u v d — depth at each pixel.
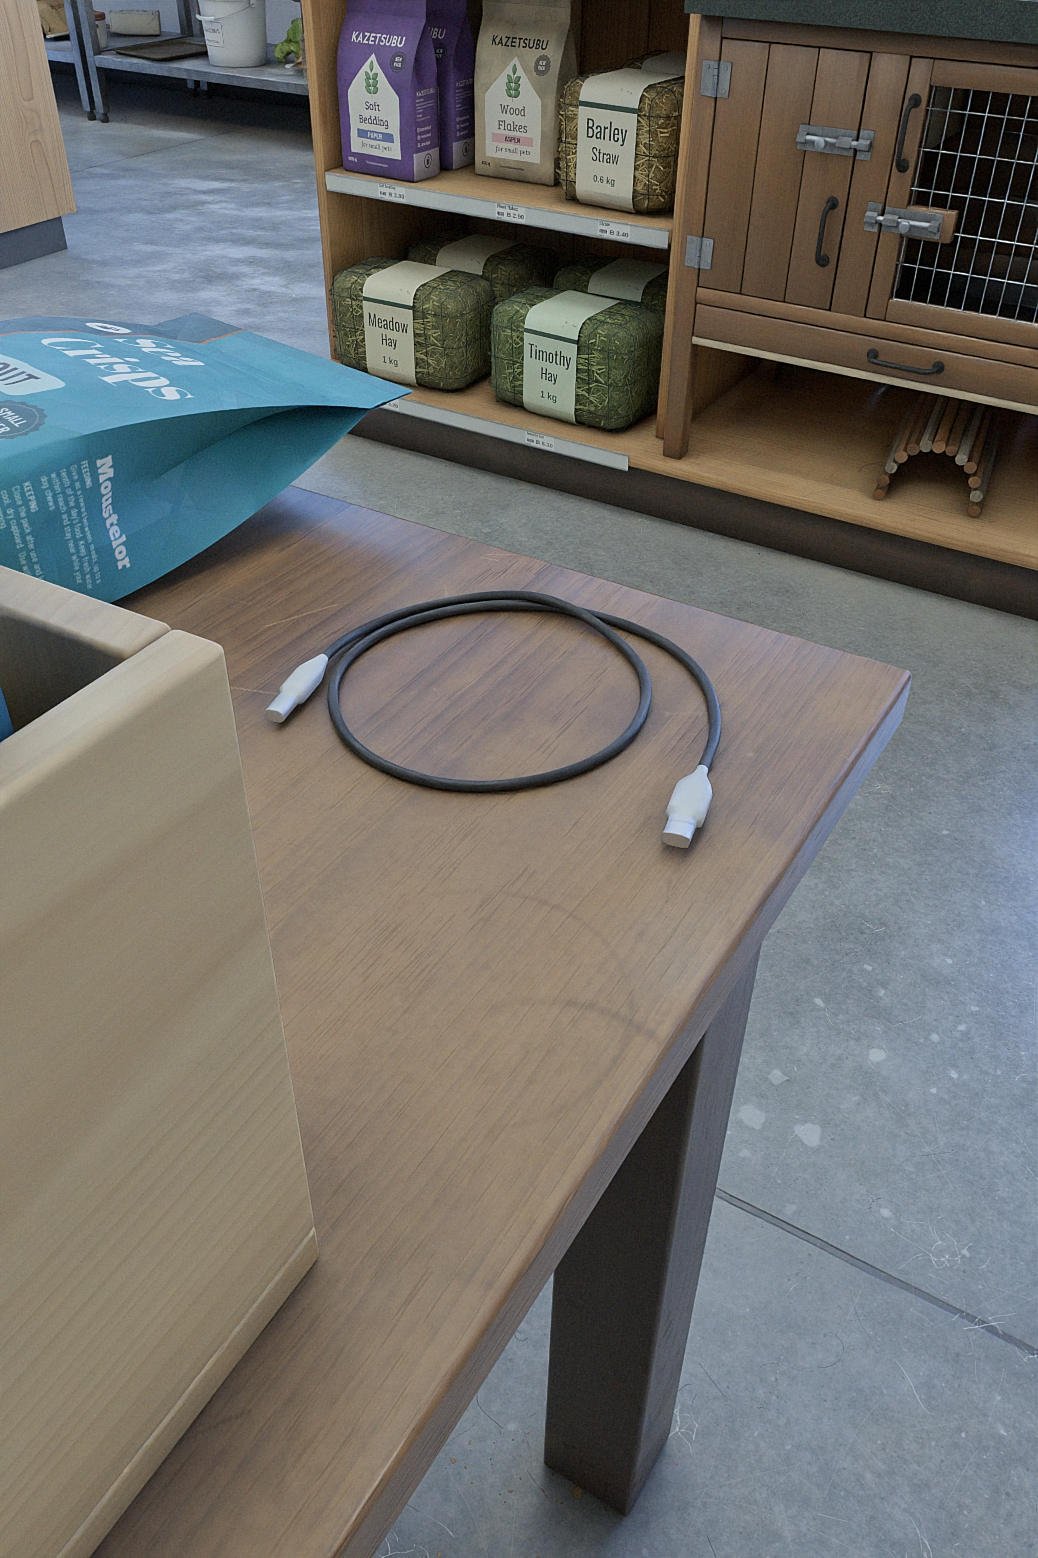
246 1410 0.297
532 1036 0.388
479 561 0.629
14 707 0.235
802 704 0.532
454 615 0.587
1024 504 2.023
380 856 0.453
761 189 1.835
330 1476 0.286
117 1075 0.224
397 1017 0.393
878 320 1.847
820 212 1.808
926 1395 1.008
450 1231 0.335
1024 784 1.638
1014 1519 0.936
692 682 0.545
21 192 3.323
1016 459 2.161
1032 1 1.520
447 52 2.194
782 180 1.812
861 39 1.664
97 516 0.561
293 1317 0.316
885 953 1.395
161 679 0.203
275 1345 0.310
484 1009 0.396
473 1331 0.314
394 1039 0.387
